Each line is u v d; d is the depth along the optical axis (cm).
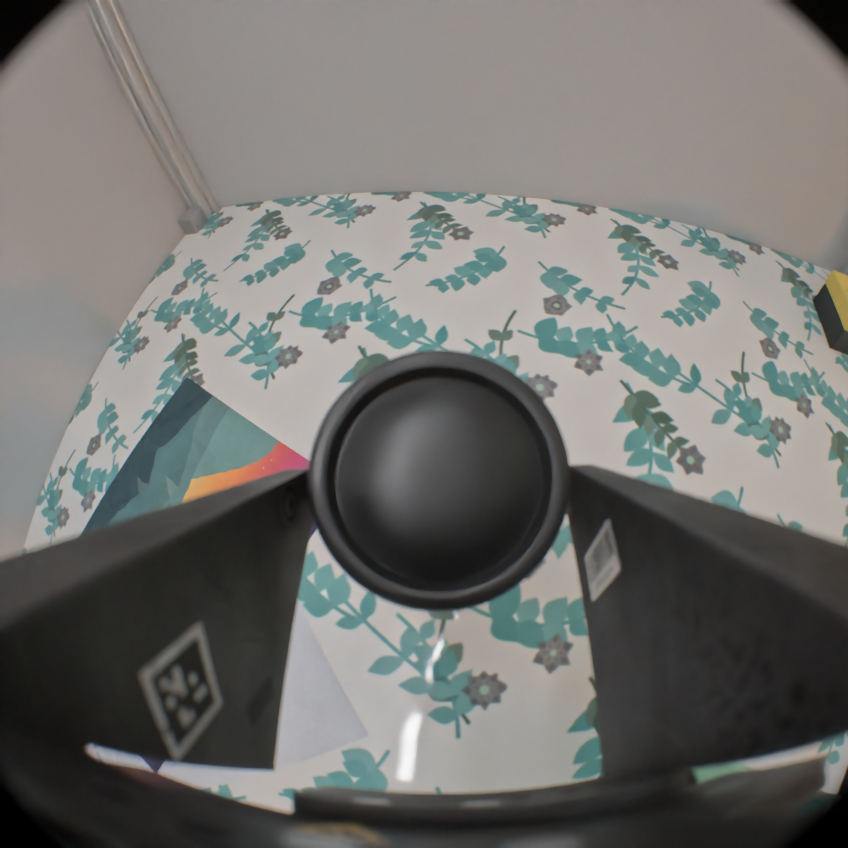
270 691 6.8
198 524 5.2
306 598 25.9
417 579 9.1
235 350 37.0
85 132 27.8
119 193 36.5
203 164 44.3
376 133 38.3
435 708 21.7
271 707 6.6
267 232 45.6
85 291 36.1
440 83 31.6
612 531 7.1
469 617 24.2
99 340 39.9
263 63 30.6
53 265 30.7
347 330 35.9
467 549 8.9
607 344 31.7
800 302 31.3
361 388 9.5
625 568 6.4
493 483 9.1
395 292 37.2
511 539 9.1
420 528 8.9
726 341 30.4
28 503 31.5
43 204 26.6
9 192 21.7
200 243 47.7
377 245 40.8
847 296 24.7
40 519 31.7
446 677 22.6
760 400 27.5
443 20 25.1
